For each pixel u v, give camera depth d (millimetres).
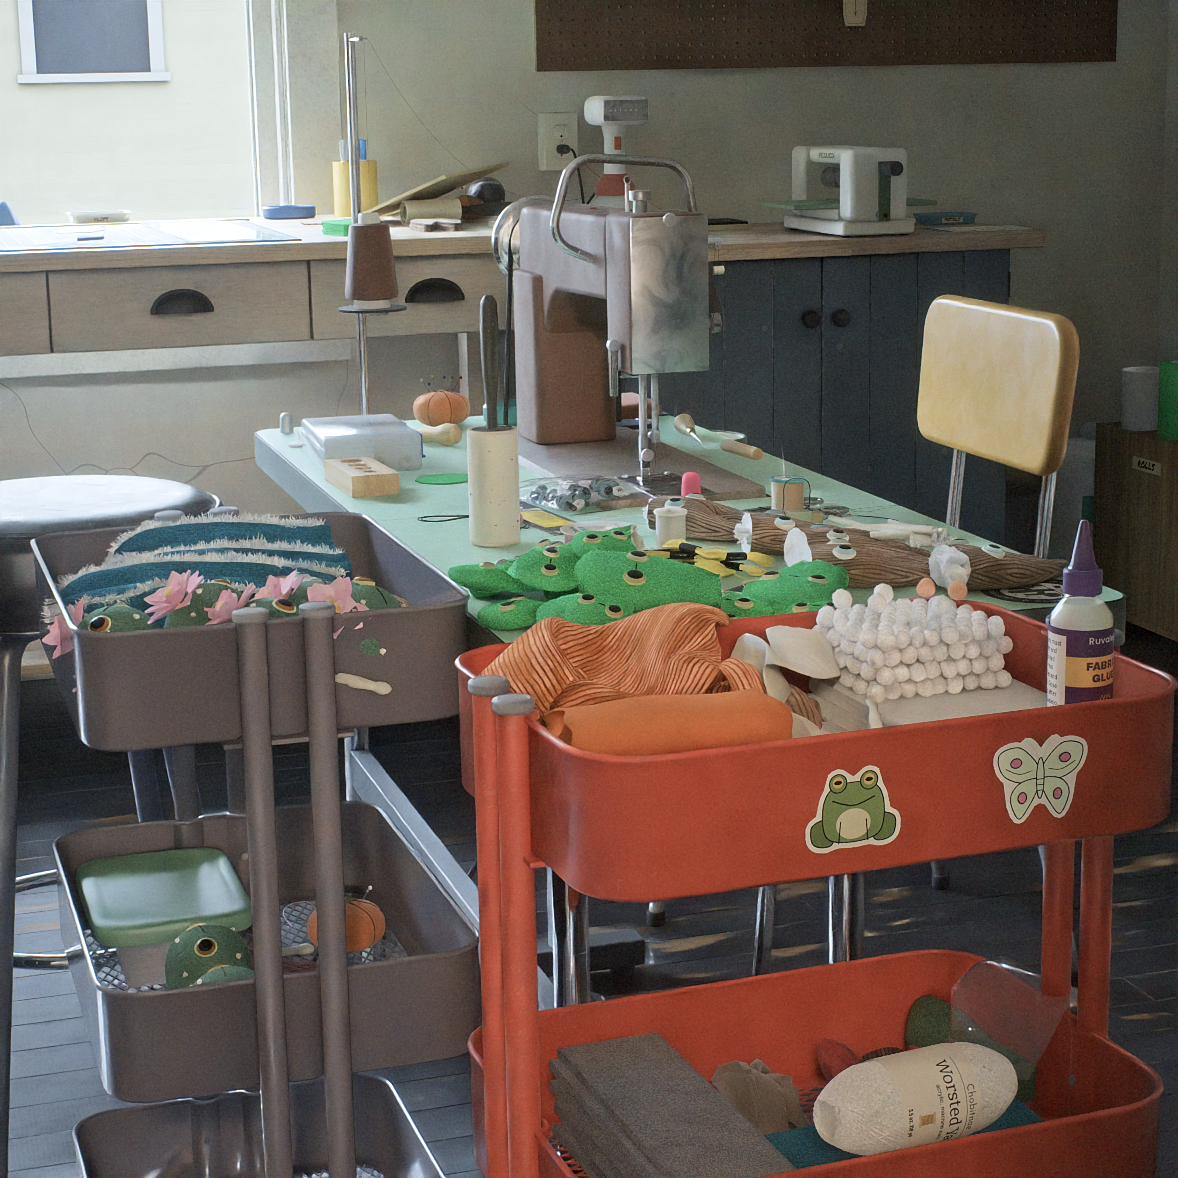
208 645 1709
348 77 2701
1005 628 1711
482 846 1513
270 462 2709
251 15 4577
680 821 1368
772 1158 1509
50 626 1839
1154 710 1474
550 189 4779
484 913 1523
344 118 4624
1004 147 5064
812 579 1808
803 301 4424
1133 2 5088
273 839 1741
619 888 1373
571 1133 1680
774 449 4466
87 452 4603
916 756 1416
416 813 2617
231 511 2113
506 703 1441
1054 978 1689
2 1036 2294
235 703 1724
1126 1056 1605
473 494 2091
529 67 4715
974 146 5042
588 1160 1638
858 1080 1521
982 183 5065
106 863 2113
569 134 4718
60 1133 2616
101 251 3706
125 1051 1759
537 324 2594
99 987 1760
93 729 1710
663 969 3064
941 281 4501
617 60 4745
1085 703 1450
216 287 3821
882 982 1796
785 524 2011
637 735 1449
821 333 4453
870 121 4959
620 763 1355
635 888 1372
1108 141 5136
